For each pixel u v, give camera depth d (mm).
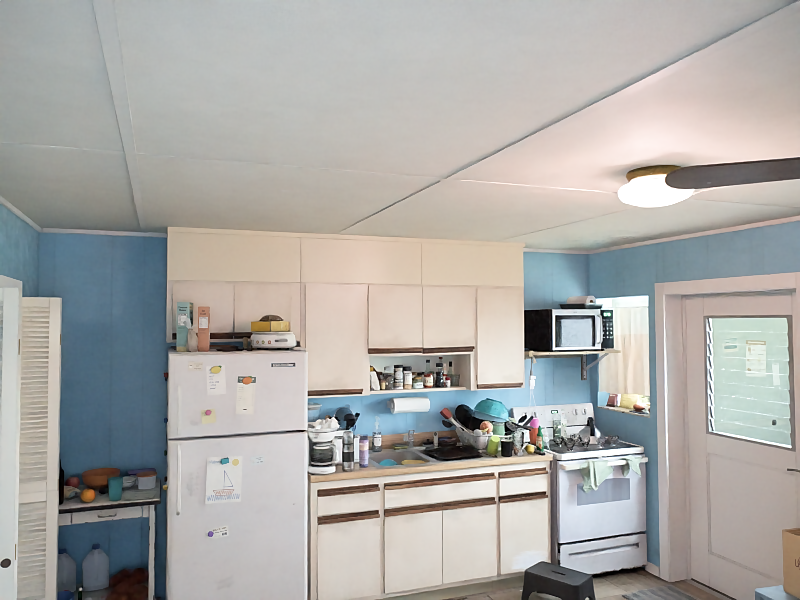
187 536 3384
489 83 1567
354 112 1780
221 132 1962
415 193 2896
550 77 1529
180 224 3803
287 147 2134
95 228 3951
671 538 4458
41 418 3267
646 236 4432
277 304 4086
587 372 5290
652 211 3416
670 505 4465
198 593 3393
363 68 1471
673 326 4531
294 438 3602
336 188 2794
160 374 4129
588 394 5286
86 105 1713
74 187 2751
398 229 4046
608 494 4516
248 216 3525
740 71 1497
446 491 4121
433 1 1164
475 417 4770
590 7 1188
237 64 1445
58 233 3951
